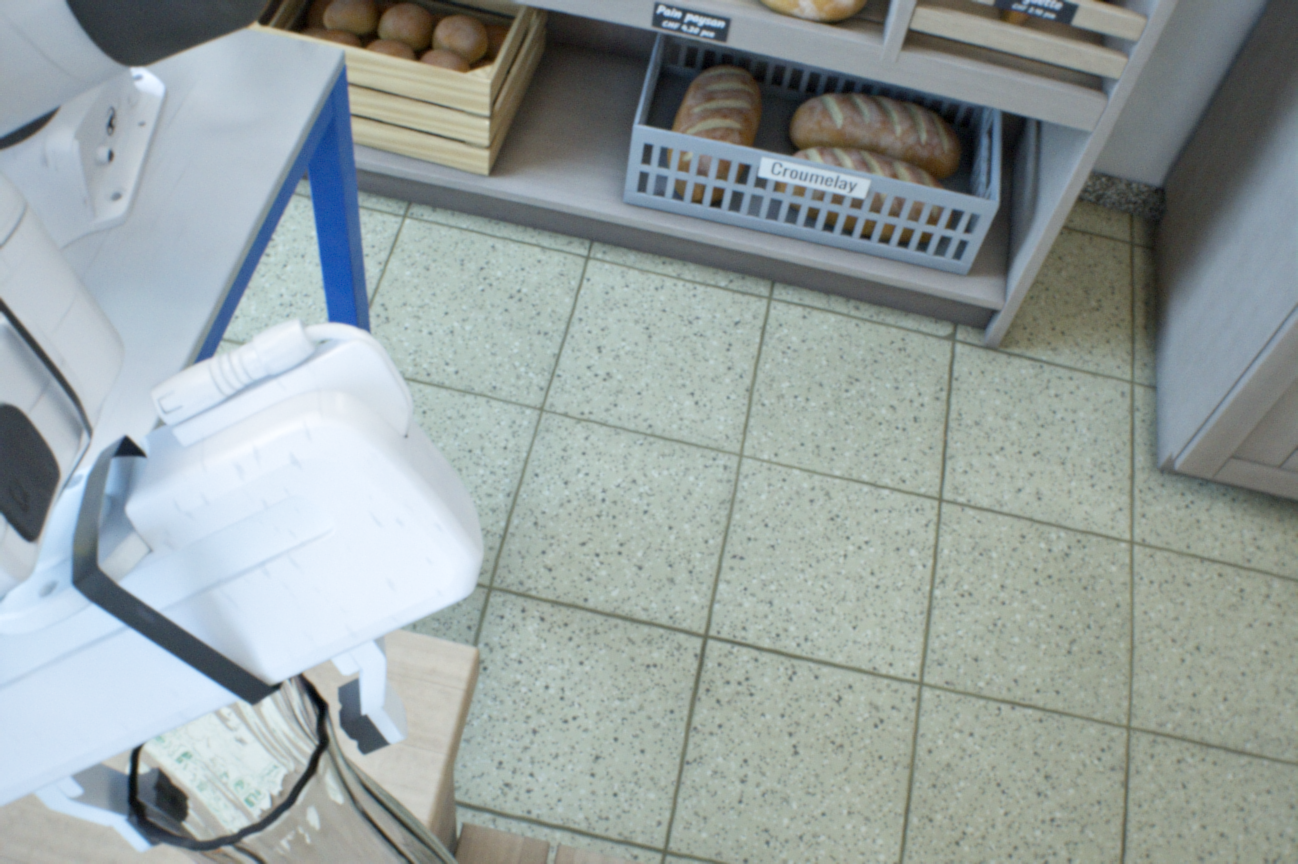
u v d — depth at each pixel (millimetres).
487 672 1819
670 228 2109
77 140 982
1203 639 1954
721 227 2116
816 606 1920
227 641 375
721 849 1727
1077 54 1679
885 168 2071
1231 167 1983
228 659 372
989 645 1915
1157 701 1895
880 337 2177
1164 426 2110
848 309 2199
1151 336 2240
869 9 1804
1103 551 2014
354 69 1991
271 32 1966
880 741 1825
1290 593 2009
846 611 1920
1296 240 1698
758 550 1956
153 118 1092
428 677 838
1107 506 2056
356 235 1356
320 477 353
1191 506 2072
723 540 1959
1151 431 2138
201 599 366
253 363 347
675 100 2235
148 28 343
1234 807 1821
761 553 1954
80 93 371
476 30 2133
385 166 2115
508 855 1102
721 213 2097
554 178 2133
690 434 2045
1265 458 1915
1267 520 2074
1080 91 1735
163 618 354
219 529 355
